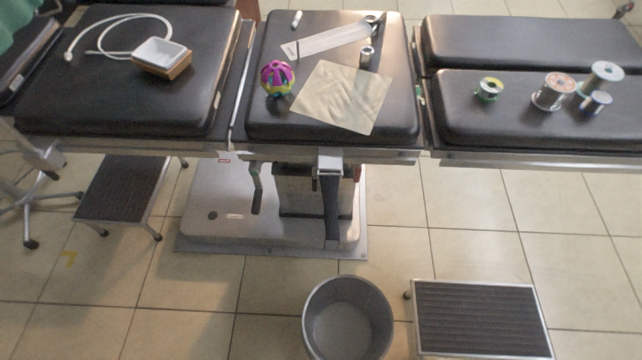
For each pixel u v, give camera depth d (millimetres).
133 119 777
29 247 1466
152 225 1554
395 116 779
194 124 774
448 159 792
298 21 969
